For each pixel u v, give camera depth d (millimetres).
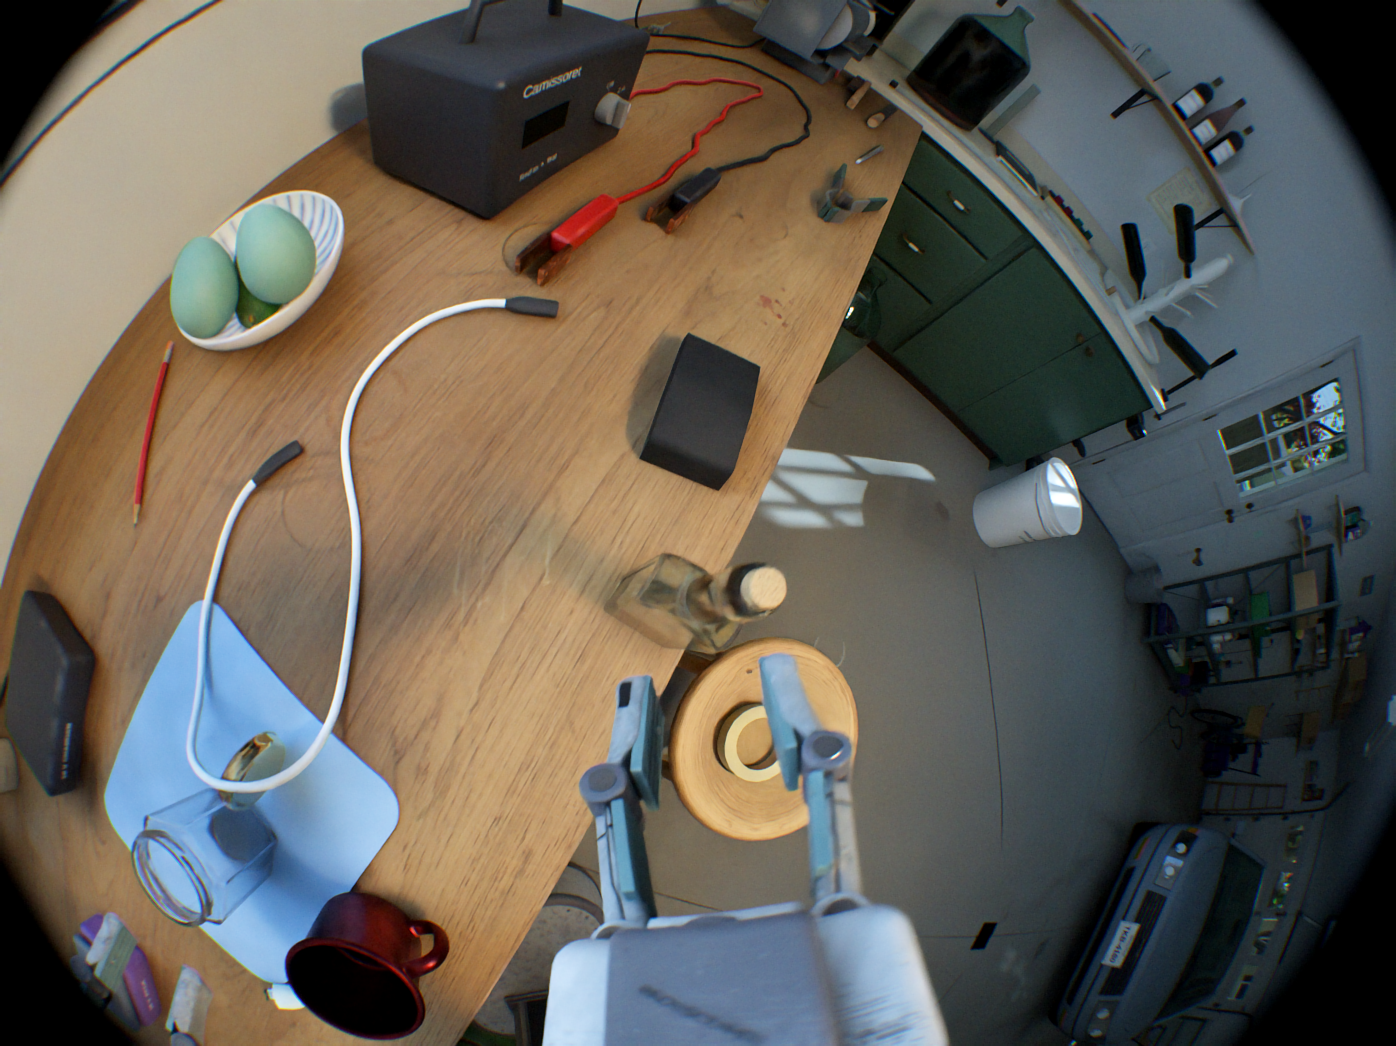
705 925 53
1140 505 2014
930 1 764
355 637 253
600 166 418
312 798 209
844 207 538
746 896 1104
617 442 348
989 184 905
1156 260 1037
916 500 1670
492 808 256
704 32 628
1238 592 1782
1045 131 962
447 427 307
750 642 654
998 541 1703
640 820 124
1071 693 1834
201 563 216
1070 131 897
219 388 242
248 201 270
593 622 311
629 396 361
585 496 330
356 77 284
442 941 181
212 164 201
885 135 708
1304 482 962
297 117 259
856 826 1273
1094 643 2011
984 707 1574
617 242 396
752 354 413
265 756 179
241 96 173
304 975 119
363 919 169
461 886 231
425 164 302
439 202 345
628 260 395
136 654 172
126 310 196
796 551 1431
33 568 118
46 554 131
